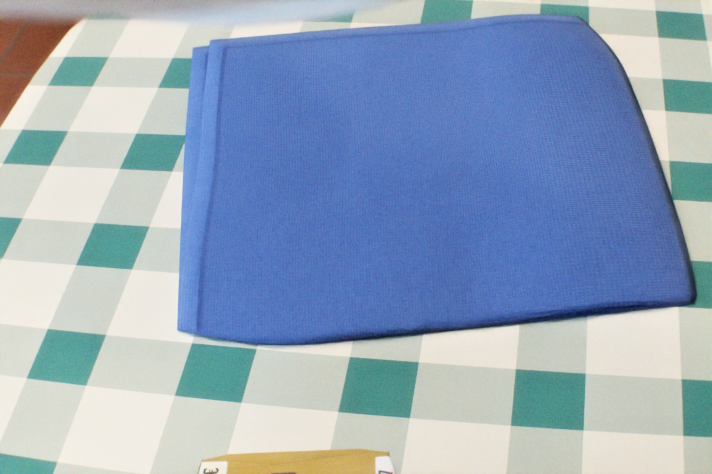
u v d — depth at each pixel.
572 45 0.522
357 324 0.409
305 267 0.429
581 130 0.478
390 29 0.543
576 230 0.431
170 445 0.379
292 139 0.486
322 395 0.391
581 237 0.429
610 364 0.392
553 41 0.523
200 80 0.526
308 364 0.402
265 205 0.456
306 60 0.528
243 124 0.496
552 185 0.452
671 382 0.383
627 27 0.543
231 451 0.376
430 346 0.404
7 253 0.454
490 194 0.454
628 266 0.418
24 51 1.928
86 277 0.441
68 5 0.063
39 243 0.457
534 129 0.480
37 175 0.490
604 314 0.409
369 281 0.423
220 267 0.432
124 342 0.414
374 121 0.494
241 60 0.533
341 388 0.393
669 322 0.403
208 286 0.426
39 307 0.430
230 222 0.450
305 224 0.446
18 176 0.490
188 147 0.490
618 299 0.407
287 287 0.423
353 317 0.412
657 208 0.443
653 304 0.406
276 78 0.520
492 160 0.469
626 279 0.413
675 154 0.471
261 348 0.408
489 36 0.530
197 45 0.555
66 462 0.375
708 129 0.482
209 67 0.531
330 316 0.412
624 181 0.454
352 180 0.466
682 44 0.530
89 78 0.542
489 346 0.402
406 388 0.391
